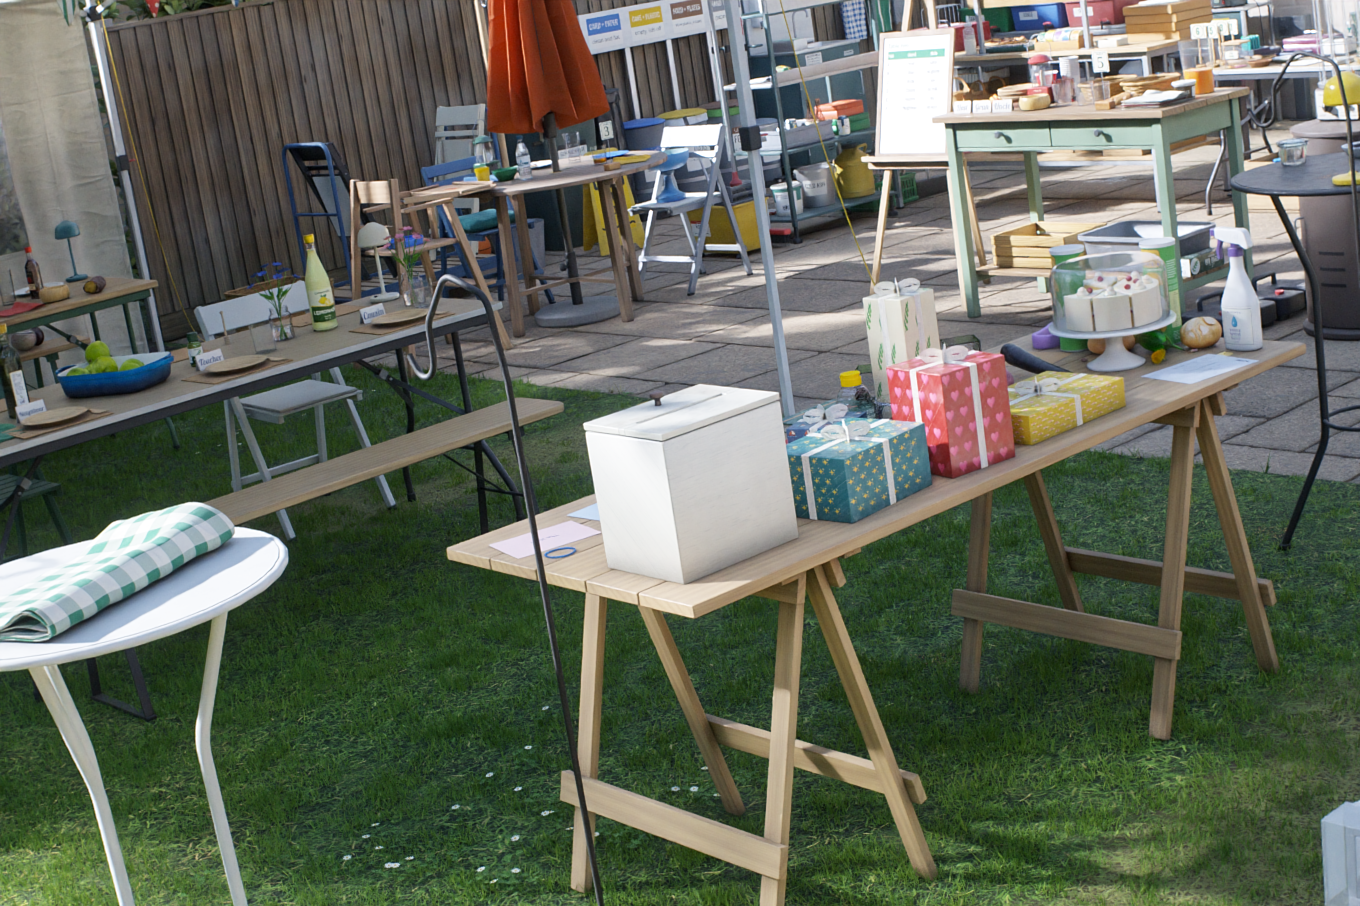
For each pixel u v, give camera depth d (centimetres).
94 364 602.4
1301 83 1334.6
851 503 363.8
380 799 469.3
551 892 409.9
